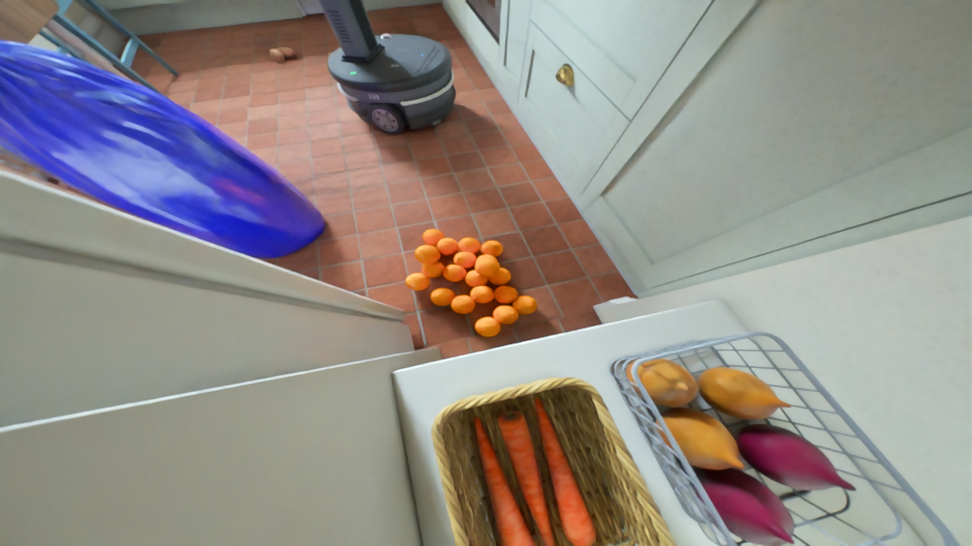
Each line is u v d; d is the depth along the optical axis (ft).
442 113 3.716
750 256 1.319
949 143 0.730
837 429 0.969
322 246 2.963
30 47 1.430
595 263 2.814
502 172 3.460
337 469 0.602
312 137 3.834
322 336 1.049
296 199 2.540
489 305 2.616
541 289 2.687
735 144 1.238
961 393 0.680
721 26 1.121
